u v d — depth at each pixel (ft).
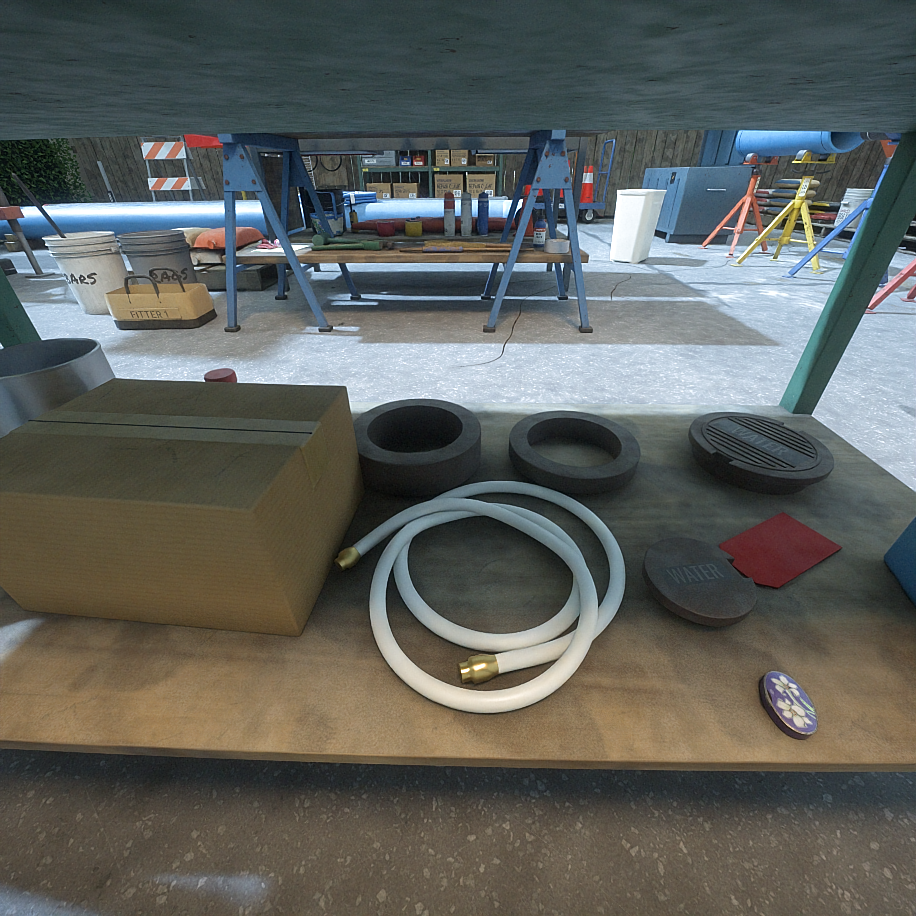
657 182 15.018
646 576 1.380
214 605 1.242
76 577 1.227
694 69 0.768
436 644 1.274
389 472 1.733
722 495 1.854
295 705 1.127
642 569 1.425
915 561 1.378
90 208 13.635
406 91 0.977
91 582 1.234
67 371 1.762
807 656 1.231
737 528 1.681
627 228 10.606
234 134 4.939
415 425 2.201
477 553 1.579
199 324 6.527
